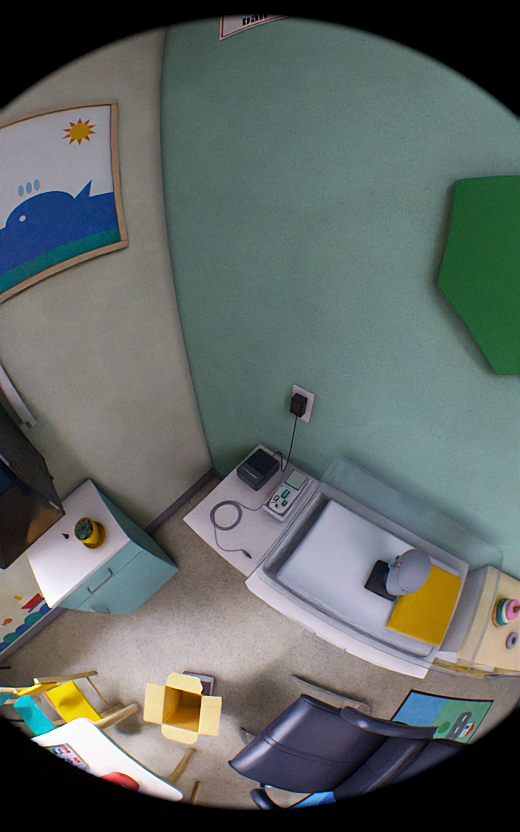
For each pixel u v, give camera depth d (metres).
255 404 0.877
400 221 0.279
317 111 0.192
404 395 0.477
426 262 0.295
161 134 0.365
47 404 0.579
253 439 1.032
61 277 0.453
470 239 0.203
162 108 0.282
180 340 0.939
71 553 0.590
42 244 0.350
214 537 0.711
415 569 0.390
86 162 0.287
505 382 0.288
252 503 0.801
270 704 0.607
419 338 0.386
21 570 0.580
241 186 0.405
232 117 0.267
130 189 0.448
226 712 0.562
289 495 0.765
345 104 0.155
